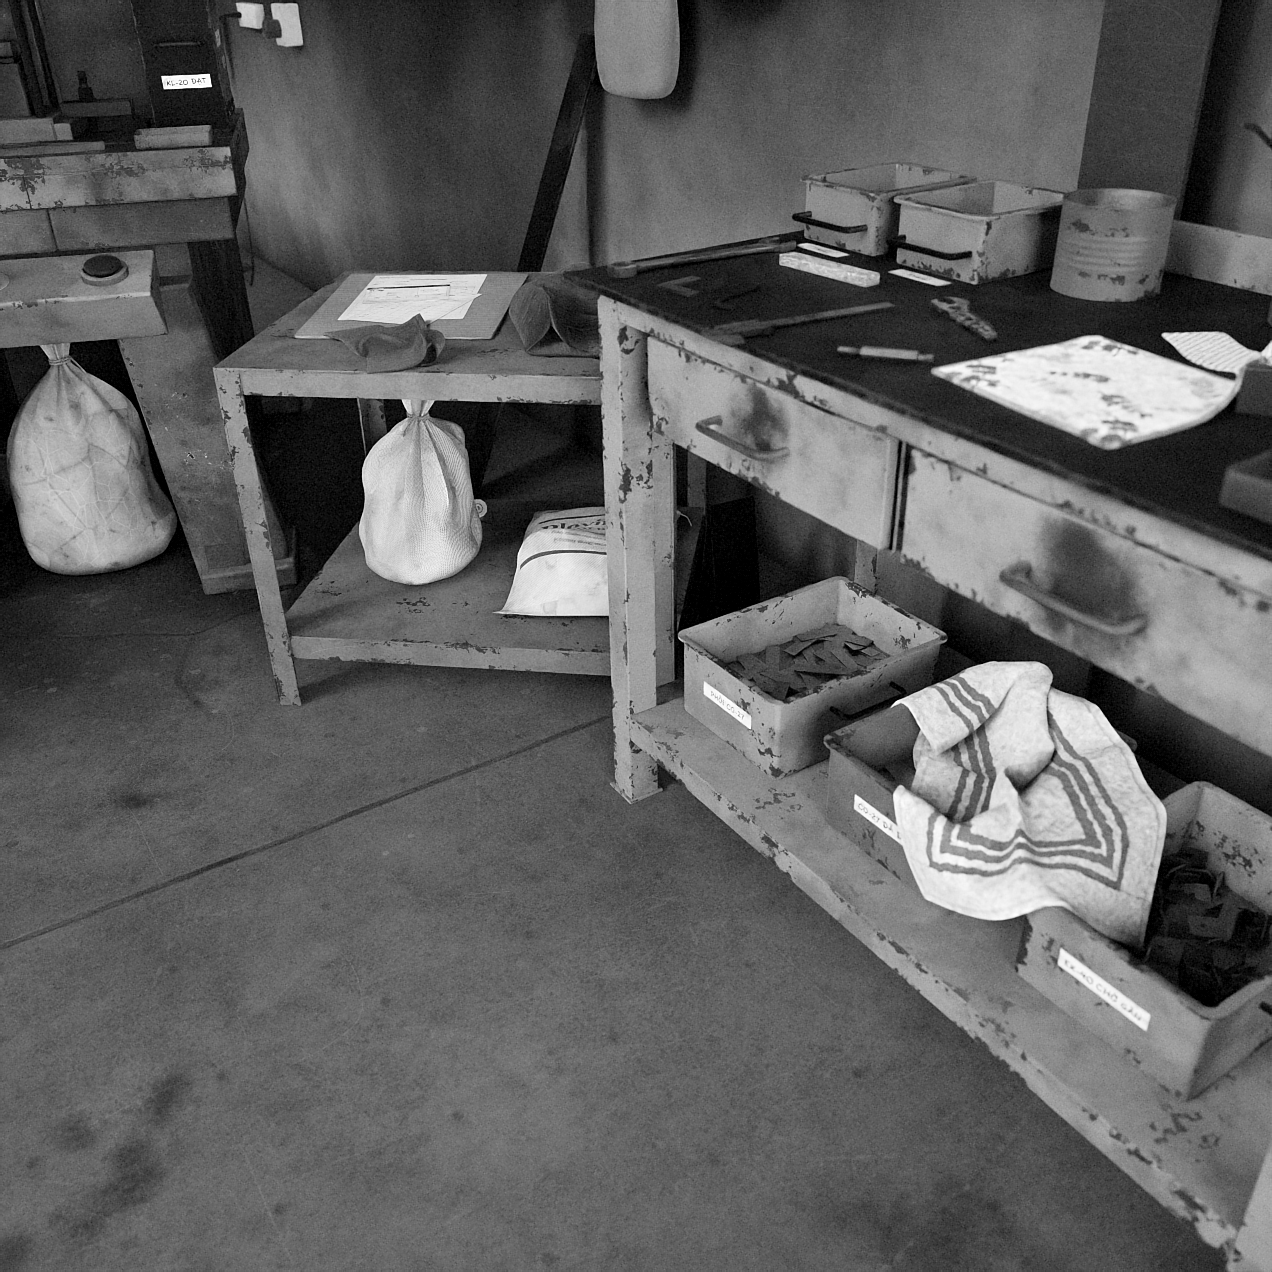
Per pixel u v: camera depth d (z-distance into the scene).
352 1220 1.303
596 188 2.764
